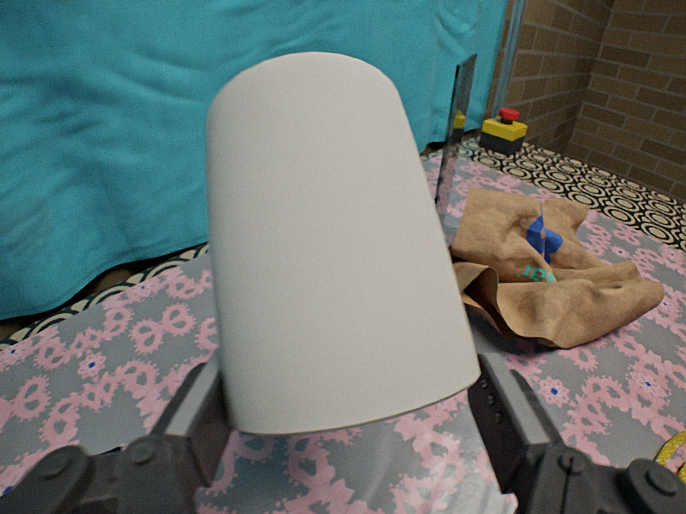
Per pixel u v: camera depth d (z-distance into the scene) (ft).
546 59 2.931
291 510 0.522
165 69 0.806
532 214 0.888
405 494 0.550
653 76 3.918
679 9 3.422
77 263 0.917
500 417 0.261
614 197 1.586
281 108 0.279
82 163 0.812
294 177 0.259
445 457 0.605
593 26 3.626
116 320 0.850
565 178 1.740
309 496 0.544
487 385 0.297
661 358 0.773
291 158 0.264
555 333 0.717
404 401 0.216
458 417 0.674
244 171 0.275
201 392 0.262
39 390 0.653
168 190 0.989
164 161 0.935
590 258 1.016
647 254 1.171
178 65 0.829
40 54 0.621
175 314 0.882
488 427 0.286
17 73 0.620
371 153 0.279
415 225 0.277
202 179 1.049
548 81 3.241
